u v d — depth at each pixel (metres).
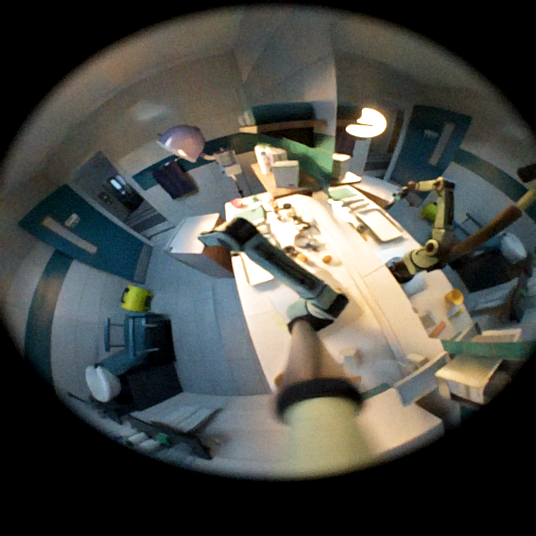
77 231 0.800
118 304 1.218
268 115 0.288
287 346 0.445
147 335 0.867
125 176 1.022
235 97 0.737
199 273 1.739
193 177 1.438
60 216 0.555
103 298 1.024
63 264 0.605
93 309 0.798
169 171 1.193
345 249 0.598
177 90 0.491
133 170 1.023
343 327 0.458
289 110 0.282
